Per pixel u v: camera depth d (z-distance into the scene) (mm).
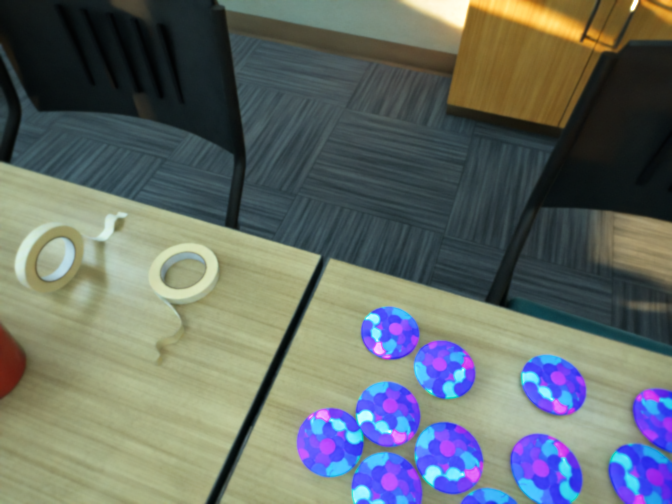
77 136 1796
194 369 472
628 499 399
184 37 743
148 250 558
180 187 1644
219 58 692
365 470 410
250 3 2097
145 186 1645
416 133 1818
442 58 1987
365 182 1663
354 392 459
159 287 514
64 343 488
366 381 466
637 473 410
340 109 1902
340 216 1570
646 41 588
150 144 1772
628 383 466
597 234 1531
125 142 1778
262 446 429
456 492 402
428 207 1595
